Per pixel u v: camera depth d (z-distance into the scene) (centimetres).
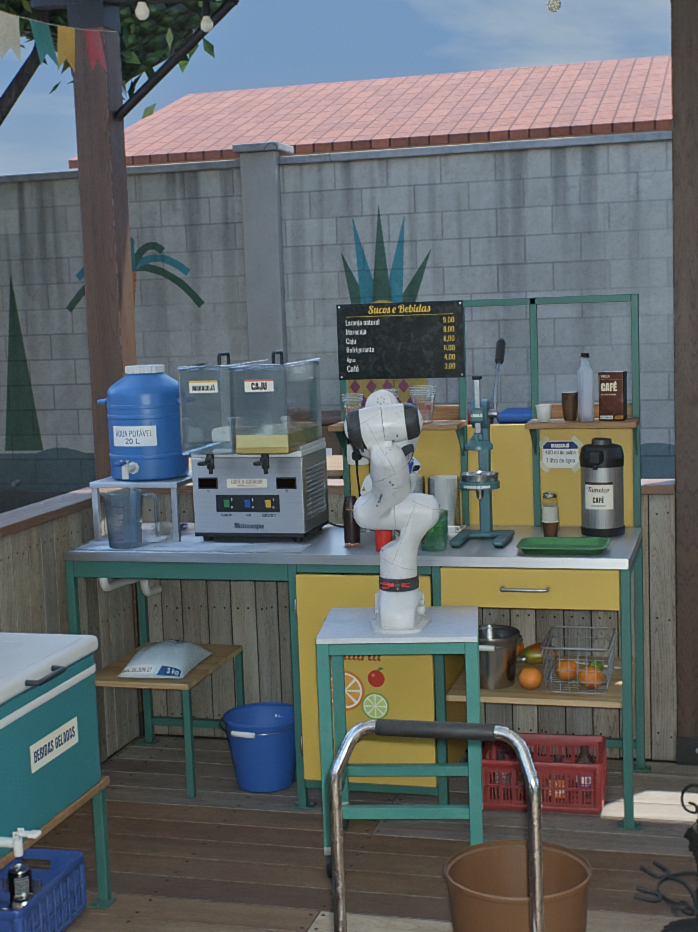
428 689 445.6
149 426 485.1
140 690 546.5
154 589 532.8
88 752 383.0
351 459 500.8
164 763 514.9
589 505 463.8
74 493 516.5
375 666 449.4
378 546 450.9
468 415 961.7
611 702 434.7
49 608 476.7
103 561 472.6
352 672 451.7
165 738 544.7
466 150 1001.0
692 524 482.1
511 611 504.0
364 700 451.7
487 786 455.1
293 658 458.5
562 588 430.1
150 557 466.7
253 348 1054.5
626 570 426.0
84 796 379.4
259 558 456.4
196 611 537.0
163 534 495.7
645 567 489.3
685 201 469.7
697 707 489.2
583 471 464.8
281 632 528.7
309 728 458.1
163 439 487.3
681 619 487.0
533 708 506.2
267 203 1037.8
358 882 403.3
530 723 507.1
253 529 478.2
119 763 516.8
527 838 431.2
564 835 432.5
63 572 486.7
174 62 517.8
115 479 496.6
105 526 519.0
